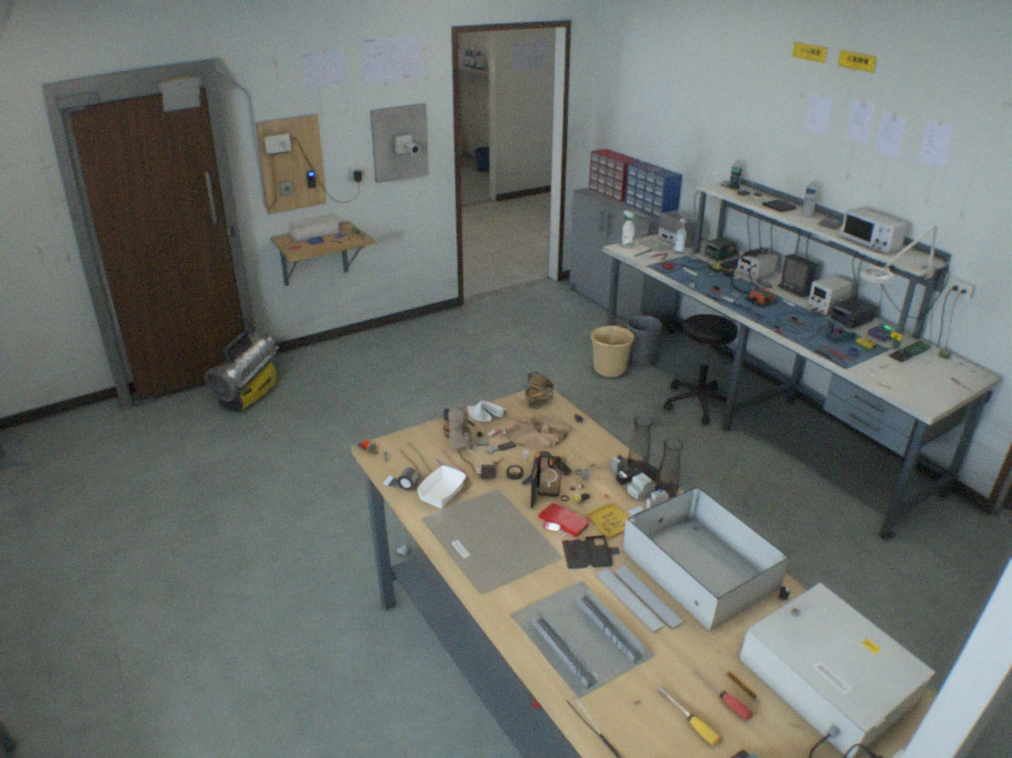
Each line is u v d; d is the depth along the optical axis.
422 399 4.747
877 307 4.049
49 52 3.690
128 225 4.192
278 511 3.814
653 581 2.243
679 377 4.972
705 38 4.568
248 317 4.855
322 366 5.113
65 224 4.145
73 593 3.268
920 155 3.563
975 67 3.168
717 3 4.396
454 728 2.734
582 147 5.874
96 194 4.017
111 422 4.512
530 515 2.511
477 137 9.764
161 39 3.980
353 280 5.348
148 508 3.813
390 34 4.677
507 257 6.820
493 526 2.465
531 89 7.866
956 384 3.380
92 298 4.253
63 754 2.542
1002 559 3.413
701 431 4.428
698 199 5.047
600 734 1.781
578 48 5.446
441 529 2.452
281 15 4.272
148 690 2.832
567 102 5.604
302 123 4.634
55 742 2.583
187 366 4.778
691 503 2.447
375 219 5.225
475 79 9.404
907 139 3.600
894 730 1.750
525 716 2.561
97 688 2.821
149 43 3.955
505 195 8.297
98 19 3.751
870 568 3.414
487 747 2.663
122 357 4.686
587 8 5.328
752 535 2.248
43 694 2.771
